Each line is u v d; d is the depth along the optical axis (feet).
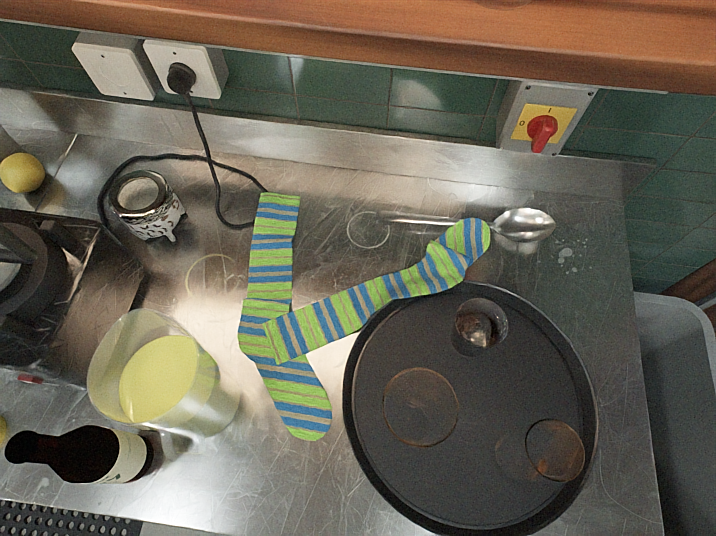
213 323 2.376
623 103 2.146
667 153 2.384
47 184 2.751
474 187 2.738
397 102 2.337
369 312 2.365
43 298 1.868
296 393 2.213
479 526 1.971
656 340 3.767
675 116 2.172
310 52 1.190
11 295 1.816
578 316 2.388
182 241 2.584
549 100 1.896
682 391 3.422
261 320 2.373
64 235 1.941
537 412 2.167
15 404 2.208
